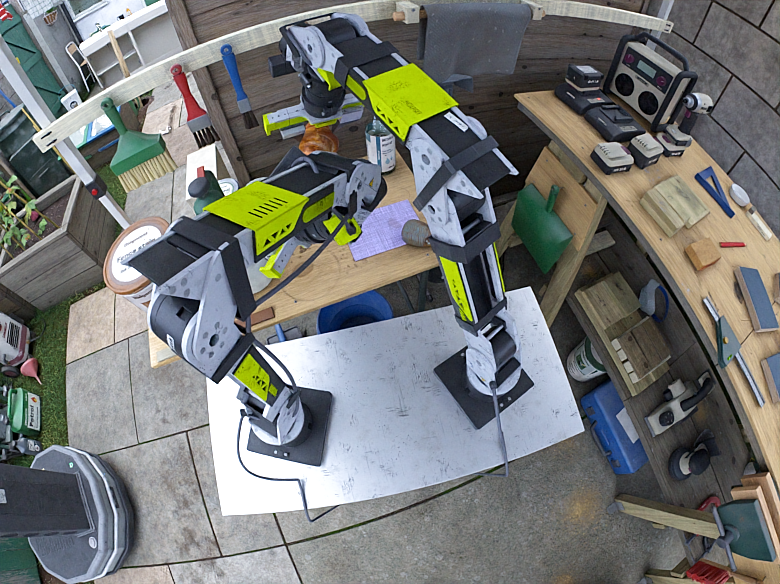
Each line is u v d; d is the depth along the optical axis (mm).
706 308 574
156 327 254
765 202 821
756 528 343
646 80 795
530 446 572
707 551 661
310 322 1533
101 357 1452
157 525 1073
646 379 992
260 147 1070
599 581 918
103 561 803
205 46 527
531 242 1167
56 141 498
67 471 925
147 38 2877
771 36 513
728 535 398
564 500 1119
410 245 835
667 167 796
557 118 879
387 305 1329
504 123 1378
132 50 2863
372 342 682
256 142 1051
